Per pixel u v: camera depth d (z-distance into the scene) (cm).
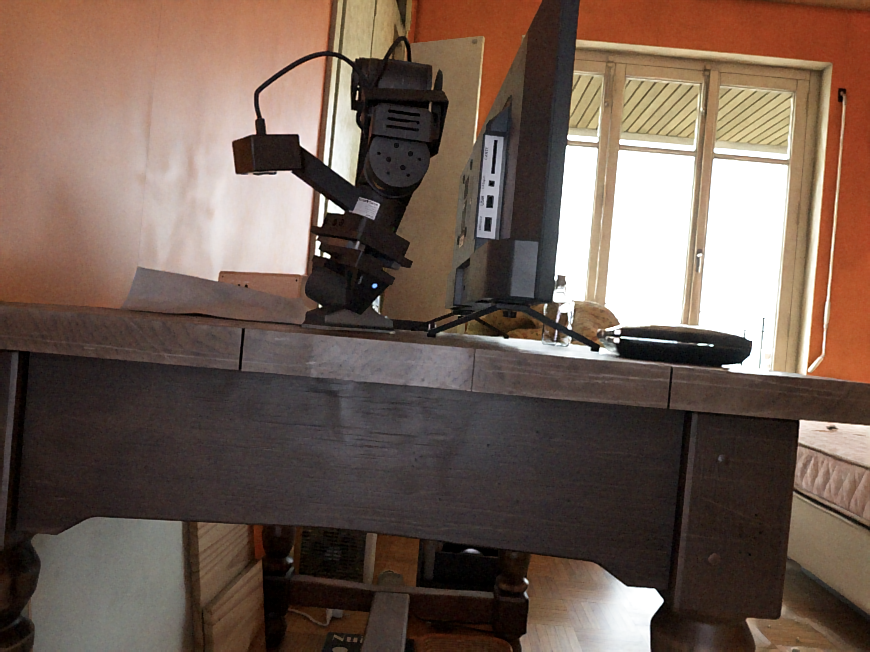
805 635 184.1
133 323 42.8
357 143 244.8
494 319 308.2
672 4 369.3
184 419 47.3
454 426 47.4
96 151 93.4
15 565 48.9
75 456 47.3
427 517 47.4
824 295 368.3
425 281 326.7
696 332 54.5
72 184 88.9
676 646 47.7
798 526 201.7
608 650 165.8
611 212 382.1
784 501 46.3
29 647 50.6
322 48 197.9
